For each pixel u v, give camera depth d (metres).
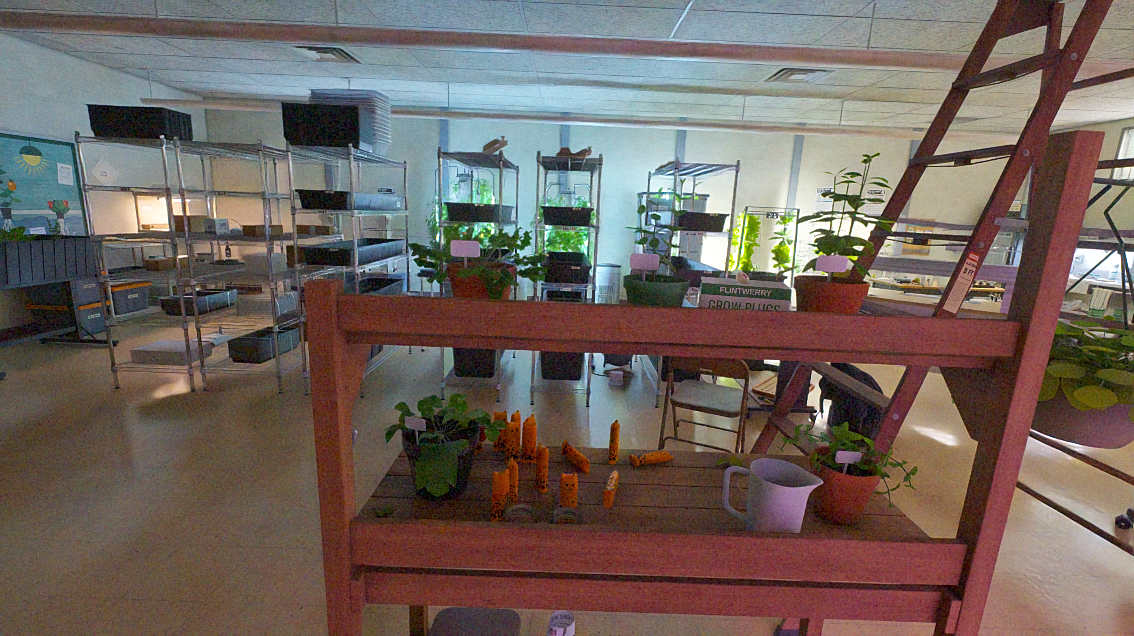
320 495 0.836
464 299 0.781
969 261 1.591
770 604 0.907
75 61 5.505
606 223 7.838
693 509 1.089
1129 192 6.301
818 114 6.894
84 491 2.472
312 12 3.942
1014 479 0.831
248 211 7.794
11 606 1.773
